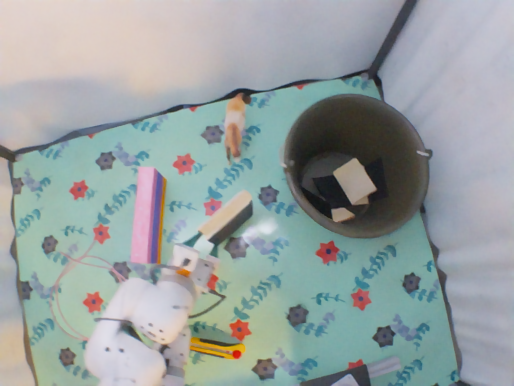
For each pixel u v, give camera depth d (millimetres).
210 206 877
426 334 795
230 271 839
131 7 546
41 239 858
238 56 799
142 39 639
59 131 899
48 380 769
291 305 819
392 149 745
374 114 707
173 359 614
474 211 644
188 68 766
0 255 797
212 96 922
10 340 738
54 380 770
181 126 929
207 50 721
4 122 750
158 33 633
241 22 673
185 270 540
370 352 789
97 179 896
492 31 464
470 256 686
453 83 625
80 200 883
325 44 794
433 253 1295
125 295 473
